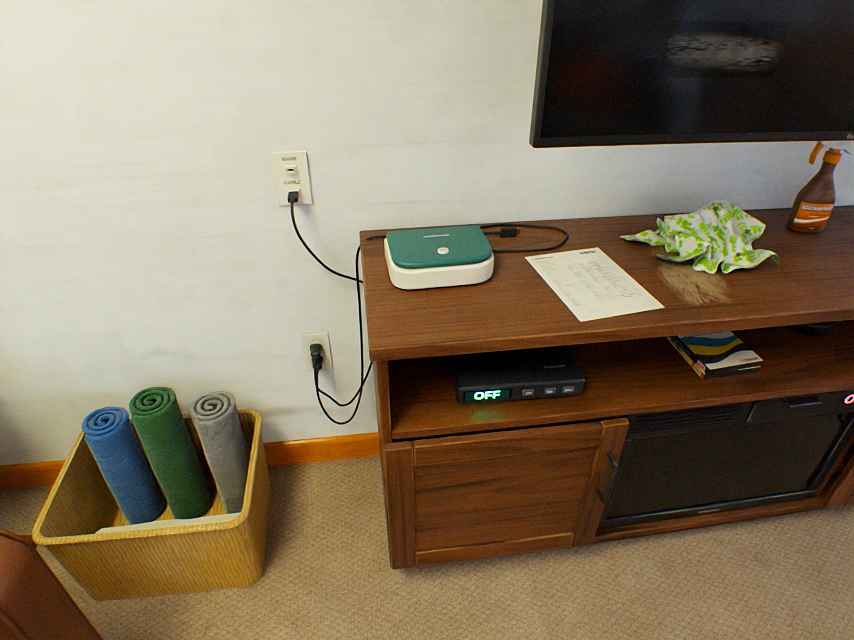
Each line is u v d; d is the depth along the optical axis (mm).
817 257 1135
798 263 1113
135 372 1377
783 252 1152
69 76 981
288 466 1612
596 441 1083
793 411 1169
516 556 1376
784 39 757
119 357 1345
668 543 1400
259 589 1303
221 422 1267
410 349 895
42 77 975
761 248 1167
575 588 1304
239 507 1433
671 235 1122
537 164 1204
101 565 1178
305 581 1321
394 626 1233
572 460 1118
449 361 1159
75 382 1369
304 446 1585
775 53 767
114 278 1223
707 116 810
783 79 791
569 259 1123
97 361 1343
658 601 1274
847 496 1352
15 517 1454
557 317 954
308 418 1543
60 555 1138
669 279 1058
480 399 1066
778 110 818
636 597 1283
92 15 931
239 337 1358
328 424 1567
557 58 736
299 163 1126
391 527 1154
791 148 1260
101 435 1249
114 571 1197
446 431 1037
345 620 1244
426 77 1070
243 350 1382
